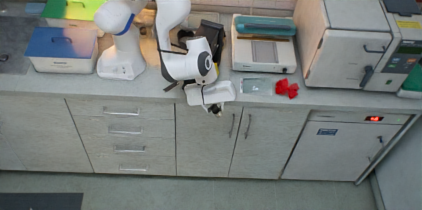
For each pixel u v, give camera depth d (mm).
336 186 2473
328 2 1588
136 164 2207
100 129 1906
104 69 1700
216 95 1495
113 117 1822
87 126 1885
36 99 1708
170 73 1355
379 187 2400
